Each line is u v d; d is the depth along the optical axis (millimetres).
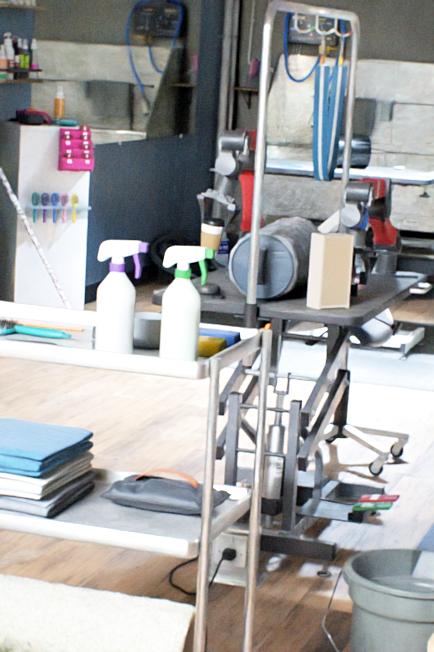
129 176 9569
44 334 3342
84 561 4641
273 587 4514
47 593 3391
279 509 4867
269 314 4449
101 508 3377
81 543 4804
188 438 6152
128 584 4468
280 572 4646
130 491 3370
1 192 7686
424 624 3629
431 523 5222
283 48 11207
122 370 3074
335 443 6209
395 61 10994
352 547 4920
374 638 3675
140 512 3364
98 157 9067
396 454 6034
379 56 11021
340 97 5035
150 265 10081
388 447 6195
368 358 7918
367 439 5808
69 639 3325
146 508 3366
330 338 5015
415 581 3903
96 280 9239
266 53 4308
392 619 3639
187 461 5814
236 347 3216
